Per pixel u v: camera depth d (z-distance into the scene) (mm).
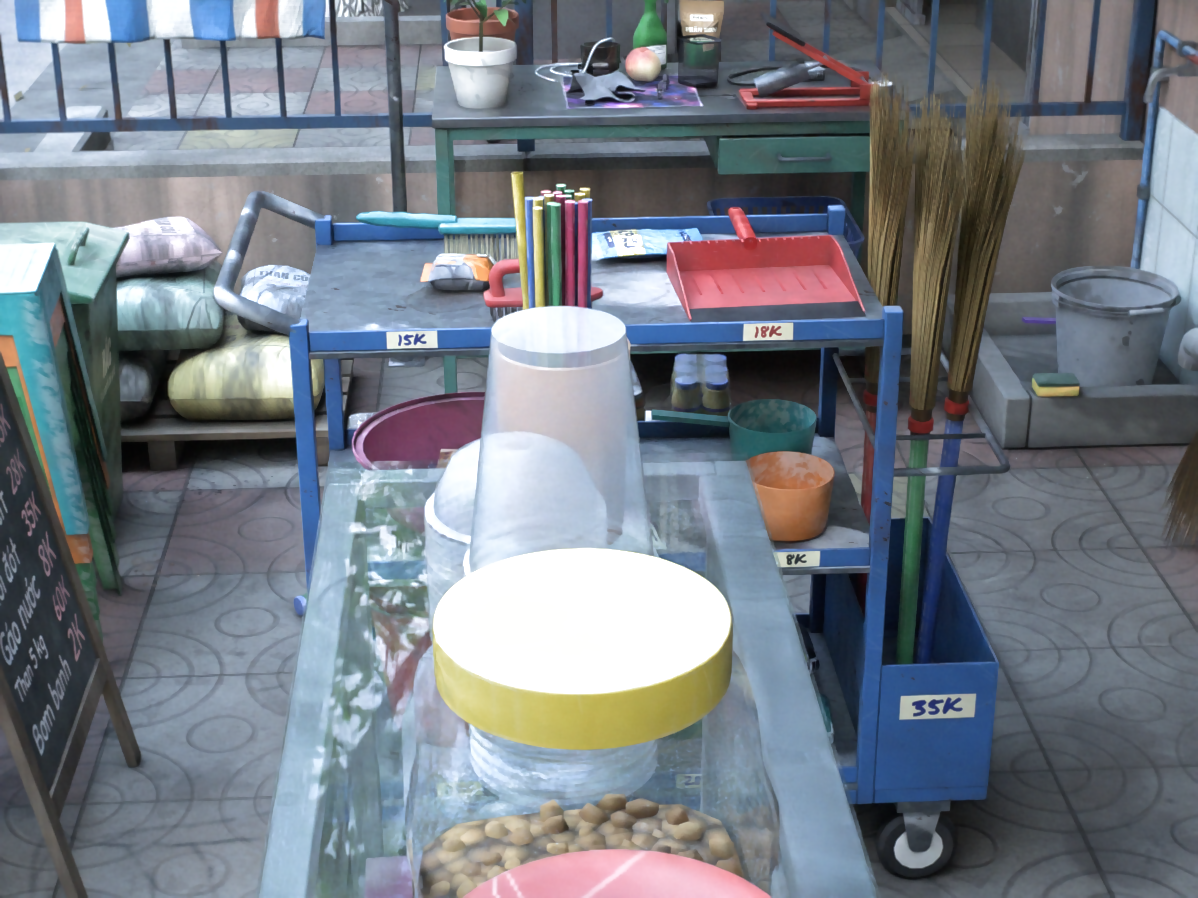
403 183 4829
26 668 2888
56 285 3520
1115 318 4556
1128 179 5053
